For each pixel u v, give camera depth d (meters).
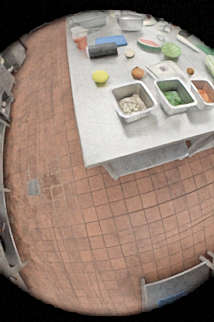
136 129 0.589
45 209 1.501
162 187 1.374
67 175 1.557
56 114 1.797
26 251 1.394
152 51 0.721
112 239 1.320
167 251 1.189
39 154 1.686
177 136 0.555
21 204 1.565
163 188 1.369
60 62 2.174
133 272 1.179
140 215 1.341
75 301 1.114
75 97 0.686
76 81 0.720
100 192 1.459
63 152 1.633
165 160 1.188
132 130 0.591
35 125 1.820
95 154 0.590
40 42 2.936
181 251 1.155
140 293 1.068
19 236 1.461
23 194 1.593
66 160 1.602
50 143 1.695
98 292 1.143
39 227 1.457
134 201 1.386
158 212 1.319
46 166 1.627
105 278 1.199
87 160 0.589
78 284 1.204
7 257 1.218
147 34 0.809
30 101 1.991
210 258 1.029
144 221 1.320
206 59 0.567
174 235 1.225
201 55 0.675
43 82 2.071
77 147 1.619
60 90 1.916
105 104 0.644
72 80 0.729
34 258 1.357
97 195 1.456
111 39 0.795
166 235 1.241
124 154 0.571
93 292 1.149
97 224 1.382
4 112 1.814
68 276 1.250
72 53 0.833
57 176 1.573
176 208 1.296
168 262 1.146
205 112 0.559
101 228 1.365
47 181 1.579
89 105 0.656
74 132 1.675
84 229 1.386
